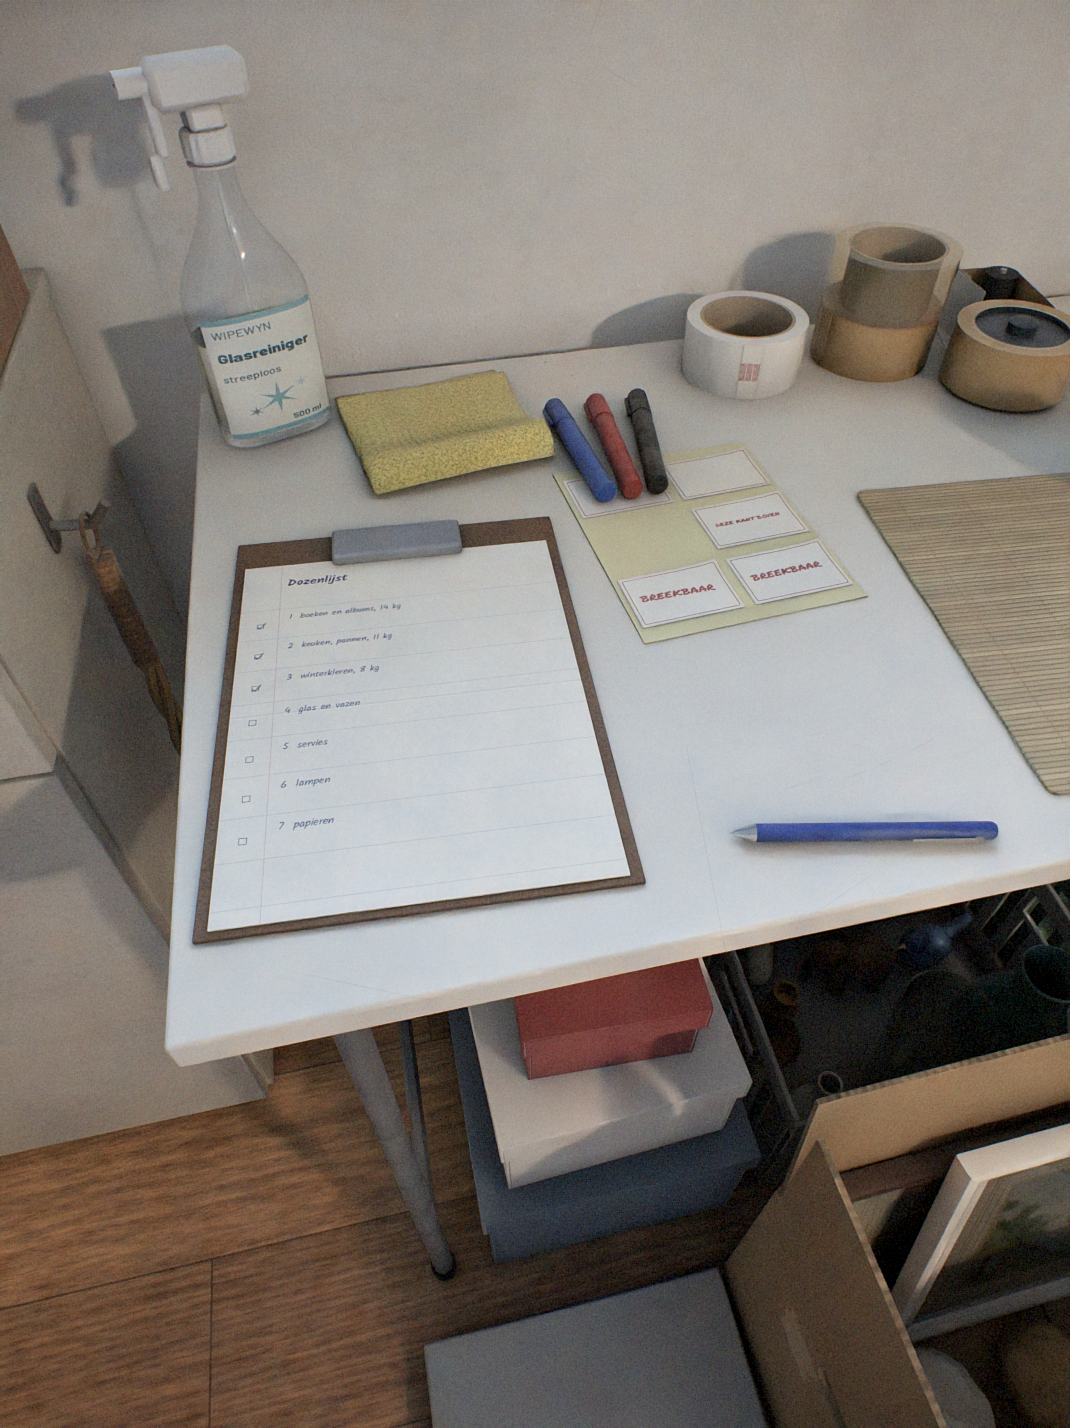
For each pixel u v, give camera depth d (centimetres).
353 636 57.6
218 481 70.1
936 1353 89.6
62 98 65.5
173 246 74.1
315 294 79.2
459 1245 101.3
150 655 74.5
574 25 68.9
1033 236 89.9
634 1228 101.8
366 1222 102.9
